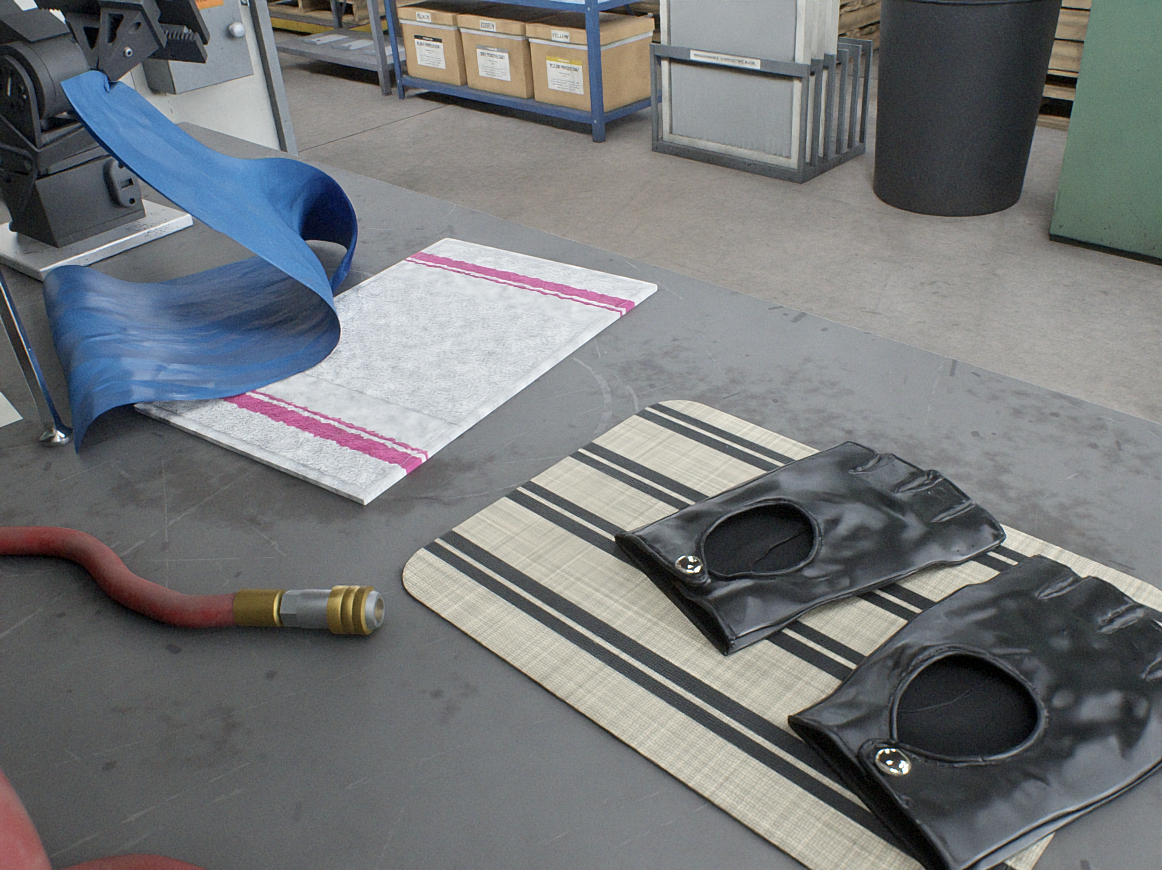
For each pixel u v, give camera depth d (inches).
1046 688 17.62
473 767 17.69
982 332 102.07
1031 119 123.26
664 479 24.37
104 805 17.44
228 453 26.64
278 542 23.34
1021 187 129.85
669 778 17.25
